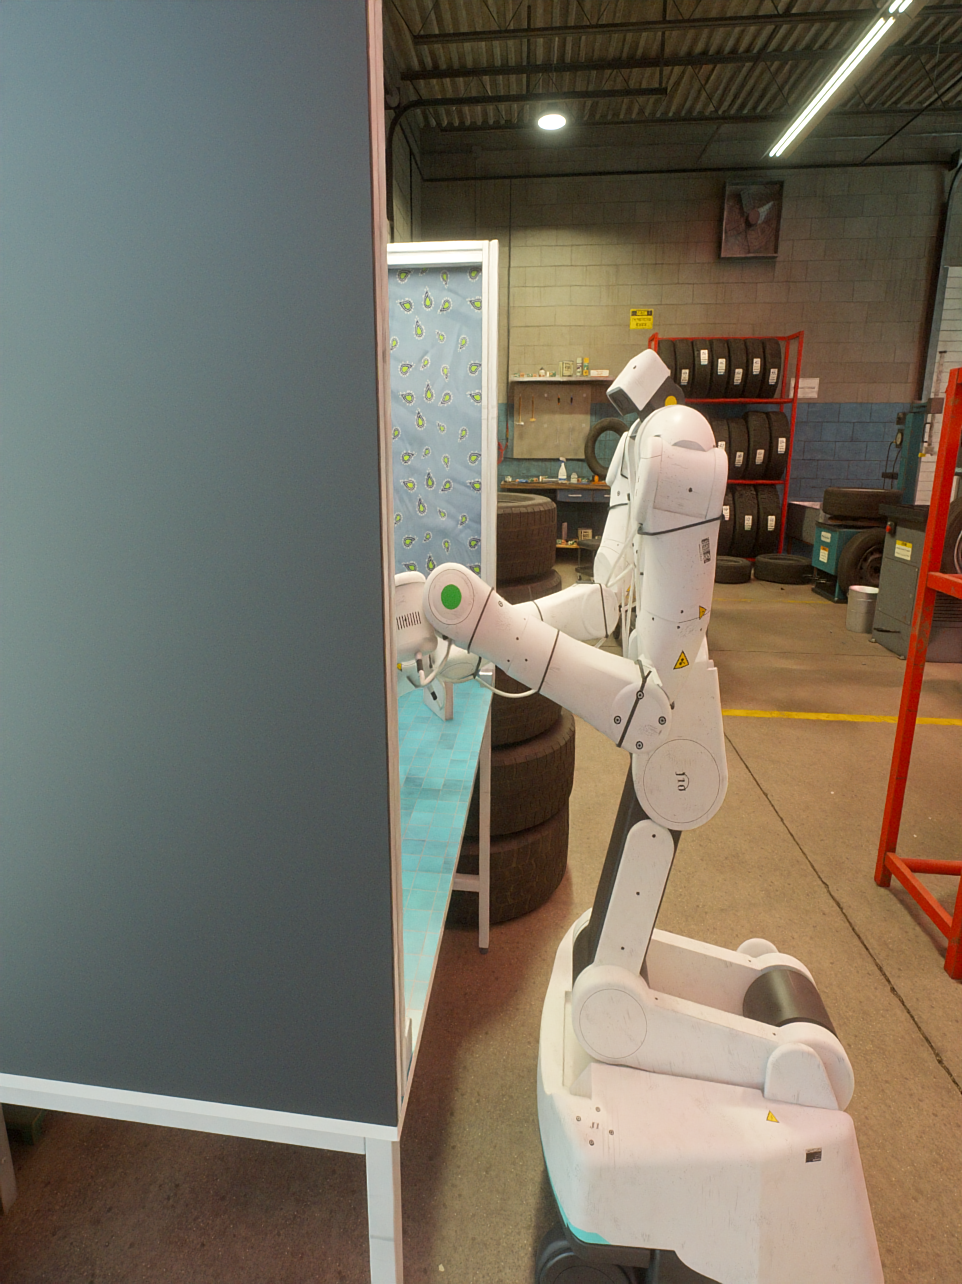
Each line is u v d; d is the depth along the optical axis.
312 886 0.584
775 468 7.707
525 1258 1.246
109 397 0.513
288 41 0.443
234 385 0.498
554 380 8.445
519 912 2.106
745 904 2.203
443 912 0.920
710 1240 1.024
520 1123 1.493
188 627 0.546
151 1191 1.356
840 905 2.205
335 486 0.504
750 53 6.419
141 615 0.549
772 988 1.210
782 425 7.604
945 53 6.466
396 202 6.741
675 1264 1.037
